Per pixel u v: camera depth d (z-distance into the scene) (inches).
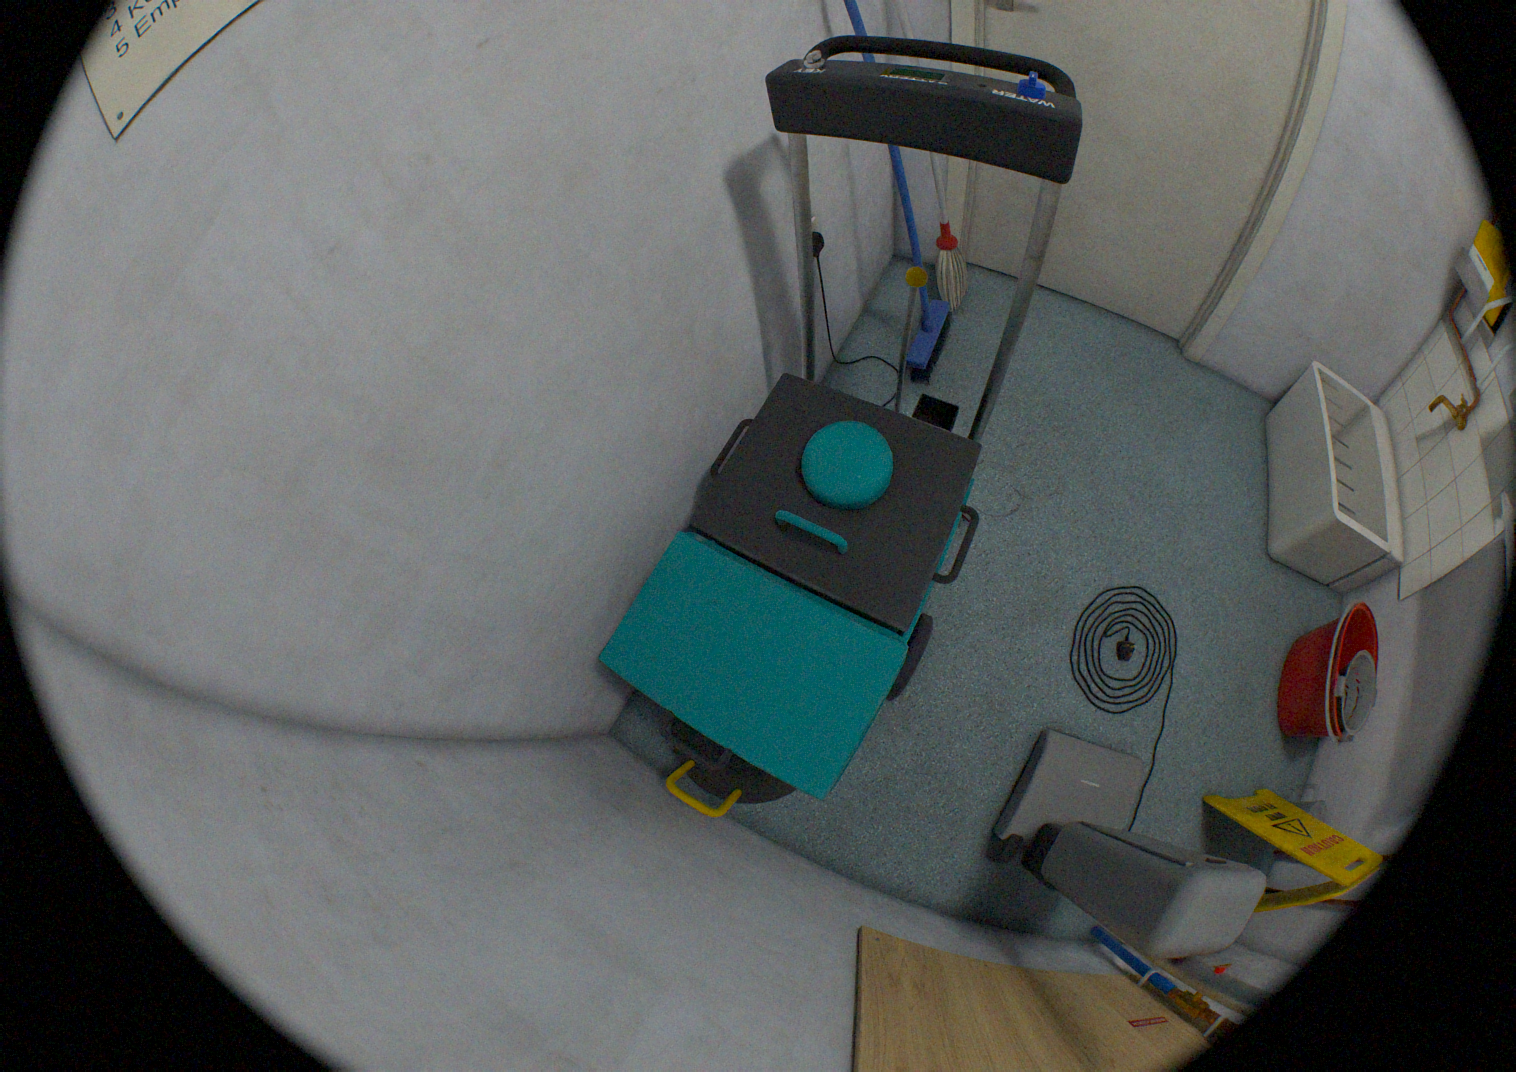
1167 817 21.59
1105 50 27.20
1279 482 31.95
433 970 4.79
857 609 23.95
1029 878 23.45
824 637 23.71
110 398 3.87
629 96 18.08
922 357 49.00
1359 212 14.53
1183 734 25.75
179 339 6.13
